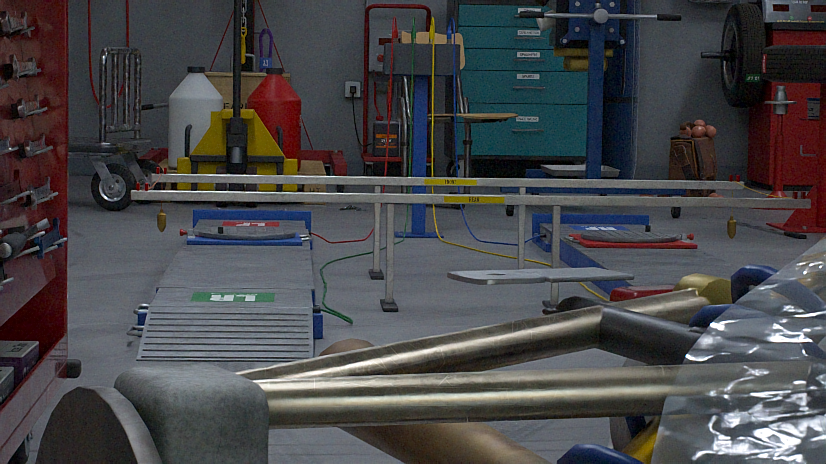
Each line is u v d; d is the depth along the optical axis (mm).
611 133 11217
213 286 5183
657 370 886
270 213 7411
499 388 877
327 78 11339
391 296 5387
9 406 2598
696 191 9517
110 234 7517
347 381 876
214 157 9096
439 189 10564
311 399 870
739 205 5419
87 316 5109
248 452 853
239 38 8885
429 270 6393
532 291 5844
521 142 10834
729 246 7441
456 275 1108
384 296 5657
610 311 1071
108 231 7647
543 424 3674
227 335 4542
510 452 1275
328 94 11347
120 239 7314
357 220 8384
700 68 11457
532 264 6642
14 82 3089
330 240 7416
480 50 10781
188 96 9281
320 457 3332
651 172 11483
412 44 7507
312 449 3400
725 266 5932
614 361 4477
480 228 8076
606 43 8907
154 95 11291
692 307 1131
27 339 3261
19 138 3057
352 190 10361
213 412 845
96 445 855
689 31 11436
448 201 5372
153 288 5761
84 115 11278
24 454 3175
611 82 11195
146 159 9105
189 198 5332
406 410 874
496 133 10823
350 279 6088
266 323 4636
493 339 1010
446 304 5492
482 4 10764
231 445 849
